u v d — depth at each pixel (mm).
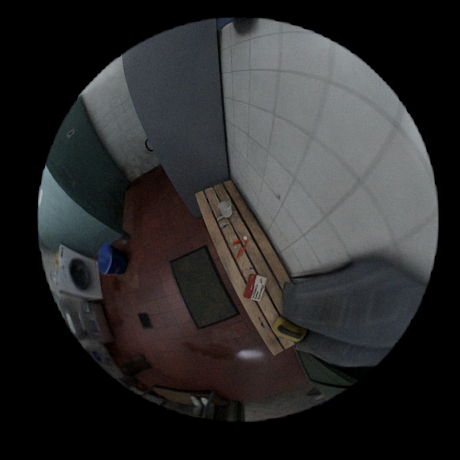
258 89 253
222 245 734
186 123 509
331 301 272
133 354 454
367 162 123
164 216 1345
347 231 230
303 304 423
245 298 595
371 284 147
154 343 655
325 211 287
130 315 770
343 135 143
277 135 324
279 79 169
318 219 325
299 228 439
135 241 1198
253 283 579
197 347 712
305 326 316
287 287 599
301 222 414
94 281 749
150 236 1231
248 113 381
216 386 417
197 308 910
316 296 365
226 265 680
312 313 321
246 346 735
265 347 718
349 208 207
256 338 774
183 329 800
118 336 538
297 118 221
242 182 828
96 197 704
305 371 375
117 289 892
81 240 611
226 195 896
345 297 222
